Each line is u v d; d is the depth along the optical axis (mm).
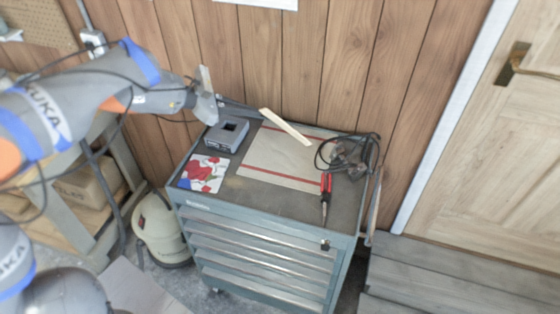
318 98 1337
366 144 1232
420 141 1328
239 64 1340
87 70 572
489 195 1419
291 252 1253
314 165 1278
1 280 606
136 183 2149
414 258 1685
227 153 1321
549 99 1063
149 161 2065
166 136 1830
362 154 1276
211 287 1960
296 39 1187
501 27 952
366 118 1331
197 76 832
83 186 1880
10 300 646
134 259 2079
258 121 1458
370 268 1652
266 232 1193
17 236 630
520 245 1567
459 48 1038
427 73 1125
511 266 1653
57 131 609
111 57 675
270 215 1131
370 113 1308
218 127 1343
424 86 1161
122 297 1149
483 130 1210
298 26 1151
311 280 1305
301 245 1159
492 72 1059
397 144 1374
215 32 1271
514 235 1533
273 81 1346
